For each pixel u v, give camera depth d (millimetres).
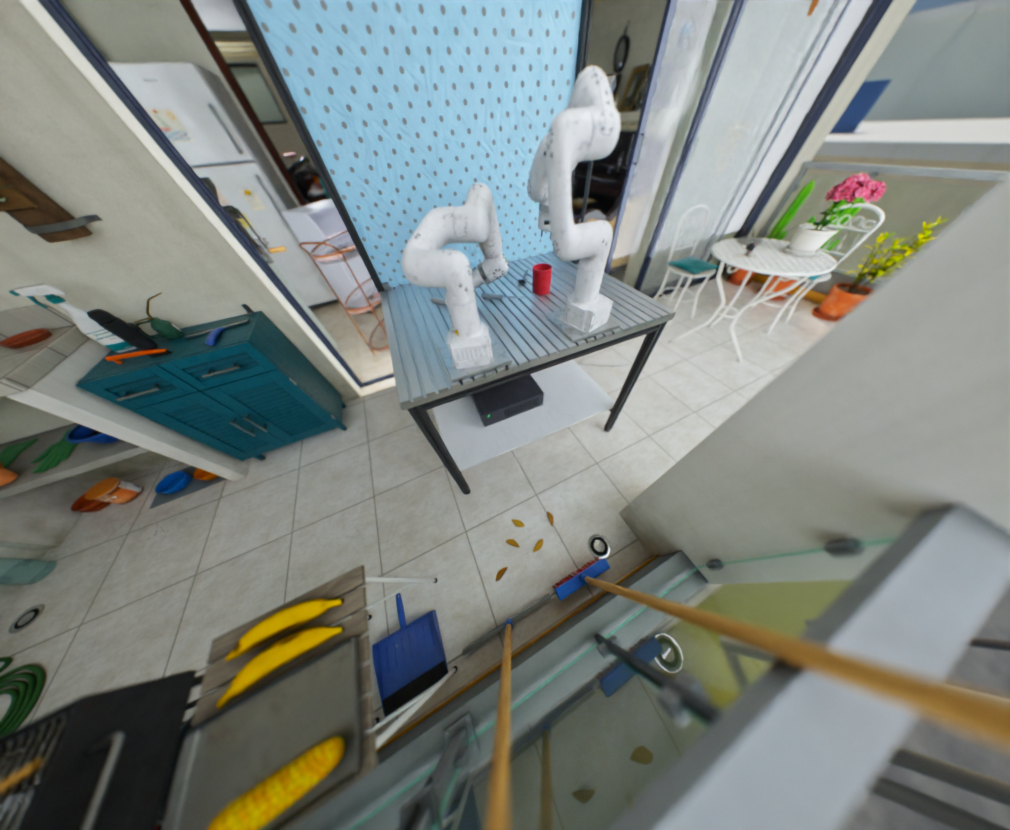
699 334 2145
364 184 860
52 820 337
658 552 1020
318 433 1514
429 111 803
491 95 833
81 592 1107
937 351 292
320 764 381
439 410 1410
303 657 489
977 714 140
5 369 805
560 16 775
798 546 516
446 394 693
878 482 377
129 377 943
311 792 387
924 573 273
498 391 1334
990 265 249
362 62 690
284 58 640
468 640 942
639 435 1503
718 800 189
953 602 256
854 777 193
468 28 721
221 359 1039
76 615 1052
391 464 1455
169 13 1711
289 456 1527
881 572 286
